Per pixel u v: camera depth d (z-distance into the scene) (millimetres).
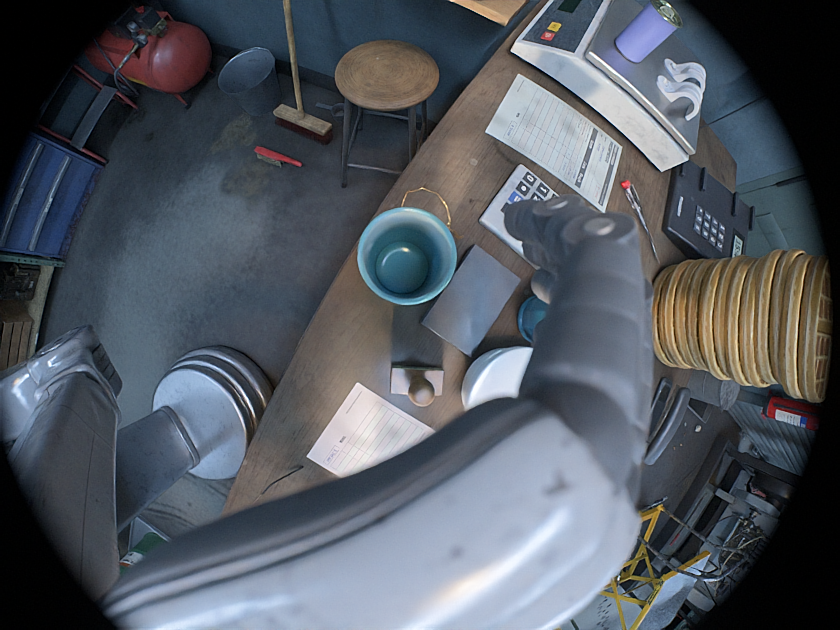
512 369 295
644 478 1481
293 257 1257
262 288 1253
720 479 1602
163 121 1145
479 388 294
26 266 894
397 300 238
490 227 344
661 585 850
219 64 1151
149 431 792
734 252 326
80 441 121
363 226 1274
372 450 358
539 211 87
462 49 677
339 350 350
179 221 1198
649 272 379
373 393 354
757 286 194
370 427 356
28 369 176
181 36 721
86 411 150
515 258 360
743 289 213
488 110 348
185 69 852
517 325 364
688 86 243
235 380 1059
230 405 991
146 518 1239
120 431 674
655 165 374
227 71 961
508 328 364
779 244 463
